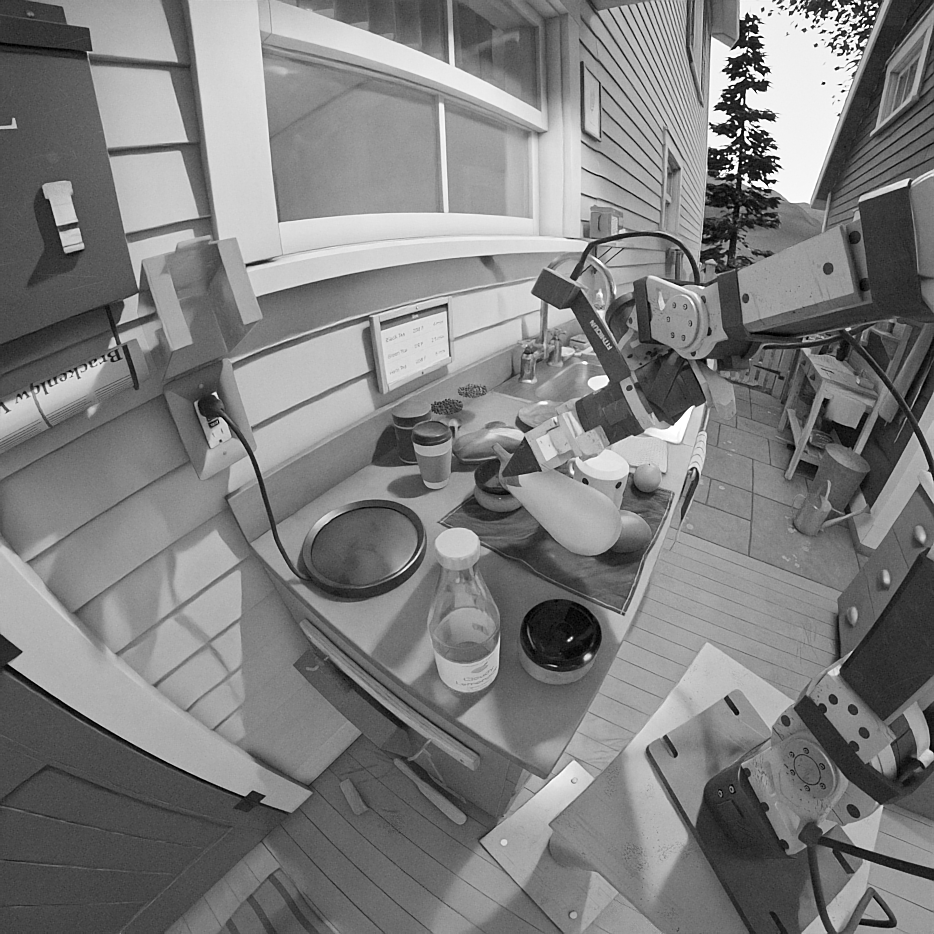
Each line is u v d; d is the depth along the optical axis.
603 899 0.579
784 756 0.153
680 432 0.782
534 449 0.311
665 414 0.322
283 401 0.546
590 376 1.193
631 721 1.029
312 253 0.489
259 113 0.313
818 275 0.128
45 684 0.270
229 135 0.301
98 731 0.333
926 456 0.173
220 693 0.566
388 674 0.386
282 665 0.688
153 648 0.439
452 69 0.567
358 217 0.619
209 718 0.546
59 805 0.277
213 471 0.435
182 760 0.467
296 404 0.568
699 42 2.374
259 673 0.641
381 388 0.692
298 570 0.498
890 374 1.354
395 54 0.459
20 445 0.244
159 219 0.296
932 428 0.998
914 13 0.852
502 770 0.382
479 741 0.331
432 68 0.532
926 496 0.746
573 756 0.957
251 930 0.490
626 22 0.980
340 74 1.523
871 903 0.394
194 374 0.375
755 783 0.175
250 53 0.261
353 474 0.694
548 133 0.930
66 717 0.292
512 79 0.867
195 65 0.228
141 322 0.334
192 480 0.456
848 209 2.170
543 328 1.015
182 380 0.364
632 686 1.137
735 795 0.185
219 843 0.562
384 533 0.538
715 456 2.324
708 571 1.529
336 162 2.175
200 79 0.239
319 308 0.542
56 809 0.273
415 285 0.691
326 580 0.460
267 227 0.402
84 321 0.271
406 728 0.600
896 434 1.304
